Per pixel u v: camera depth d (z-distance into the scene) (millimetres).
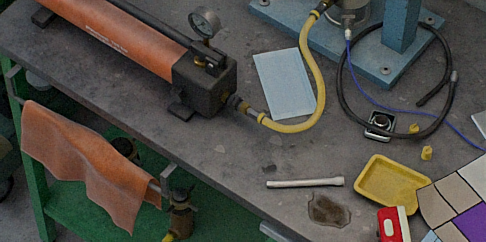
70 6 2761
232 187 2603
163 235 3310
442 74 2773
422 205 2561
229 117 2704
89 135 2782
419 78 2767
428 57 2800
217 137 2674
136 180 2722
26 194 3619
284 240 2588
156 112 2711
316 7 2698
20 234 3544
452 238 2532
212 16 2574
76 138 2774
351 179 2615
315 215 2564
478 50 2812
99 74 2768
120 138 3222
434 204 2577
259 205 2578
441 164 2638
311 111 2711
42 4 2816
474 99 2735
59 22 2852
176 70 2636
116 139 3220
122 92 2741
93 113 3784
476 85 2756
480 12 2876
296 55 2798
